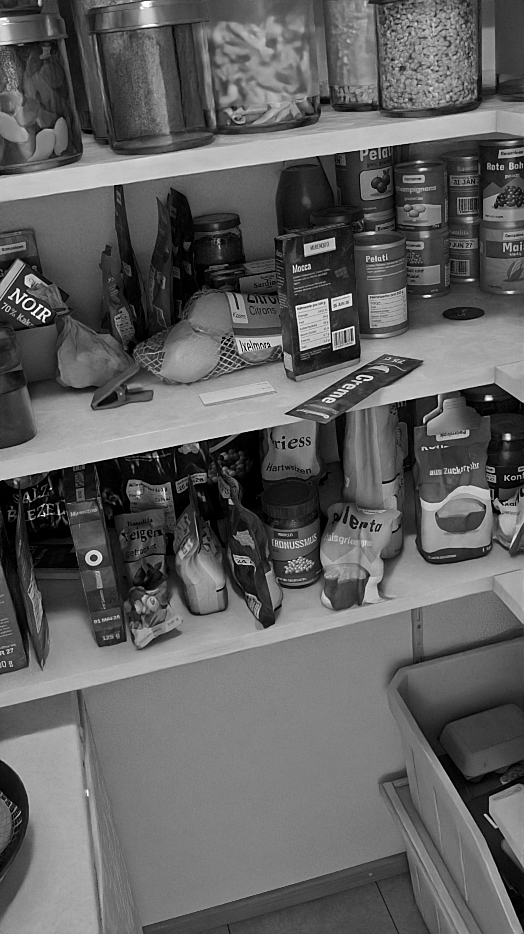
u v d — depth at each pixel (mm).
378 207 1133
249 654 1478
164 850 1609
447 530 1057
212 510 1148
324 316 934
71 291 1171
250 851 1663
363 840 1726
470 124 824
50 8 1033
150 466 1111
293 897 1726
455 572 1060
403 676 1511
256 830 1645
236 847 1650
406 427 1264
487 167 1095
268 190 1181
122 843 1578
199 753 1537
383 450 1035
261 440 1326
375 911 1705
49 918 789
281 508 1013
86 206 1133
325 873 1738
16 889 820
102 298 1185
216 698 1498
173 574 1120
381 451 1035
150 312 1208
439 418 1015
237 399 920
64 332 968
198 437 884
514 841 1142
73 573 1128
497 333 1022
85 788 943
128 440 867
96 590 966
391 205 1145
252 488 1231
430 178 1103
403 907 1707
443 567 1072
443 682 1550
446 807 1306
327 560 1006
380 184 1122
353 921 1691
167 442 878
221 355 1050
